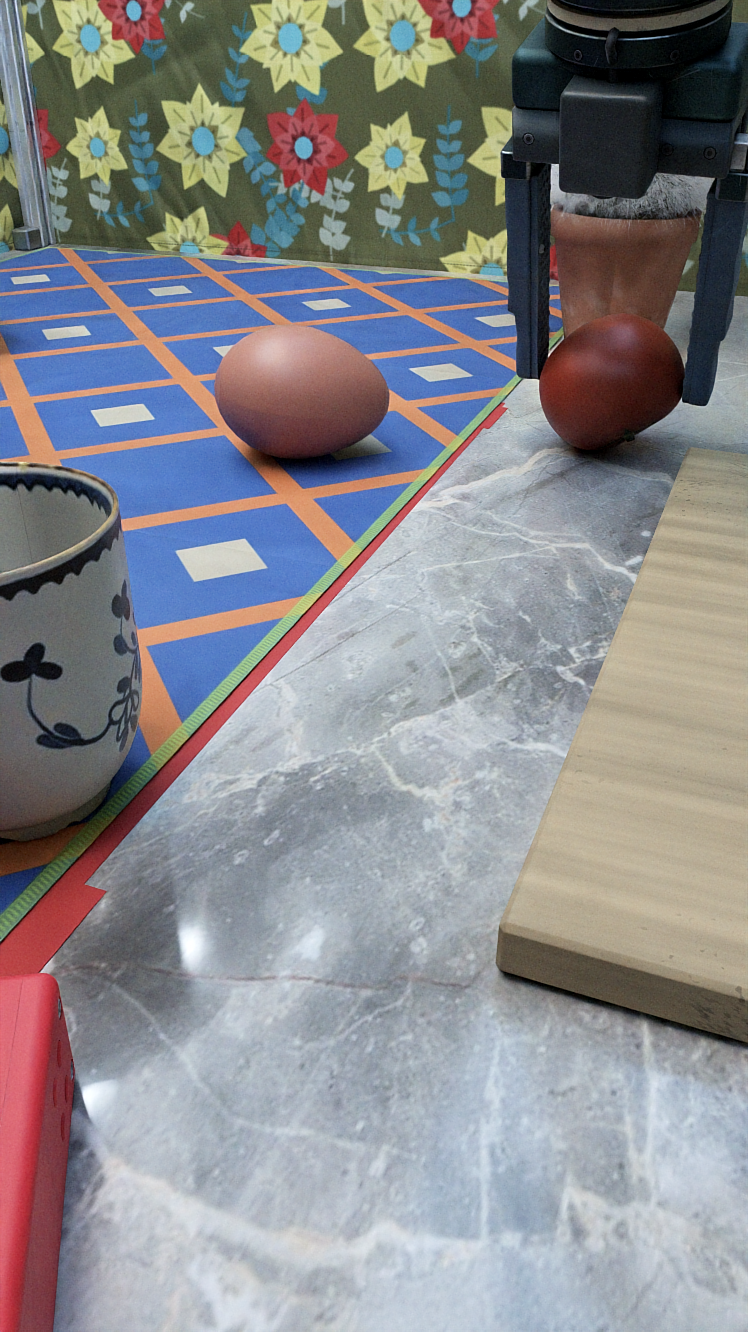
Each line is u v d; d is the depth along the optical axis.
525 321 0.456
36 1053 0.171
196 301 0.751
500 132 0.772
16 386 0.579
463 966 0.225
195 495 0.444
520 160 0.391
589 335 0.452
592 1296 0.166
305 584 0.374
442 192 0.810
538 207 0.414
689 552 0.361
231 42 0.811
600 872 0.227
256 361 0.439
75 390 0.572
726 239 0.391
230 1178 0.183
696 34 0.333
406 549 0.400
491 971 0.223
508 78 0.751
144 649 0.336
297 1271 0.169
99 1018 0.213
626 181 0.358
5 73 0.875
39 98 0.896
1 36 0.861
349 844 0.258
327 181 0.839
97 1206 0.179
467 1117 0.194
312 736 0.297
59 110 0.894
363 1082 0.200
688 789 0.251
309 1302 0.165
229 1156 0.187
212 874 0.249
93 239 0.947
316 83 0.803
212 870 0.250
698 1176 0.183
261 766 0.285
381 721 0.303
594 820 0.241
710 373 0.440
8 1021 0.176
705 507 0.394
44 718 0.228
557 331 0.674
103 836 0.261
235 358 0.446
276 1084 0.200
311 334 0.447
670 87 0.349
